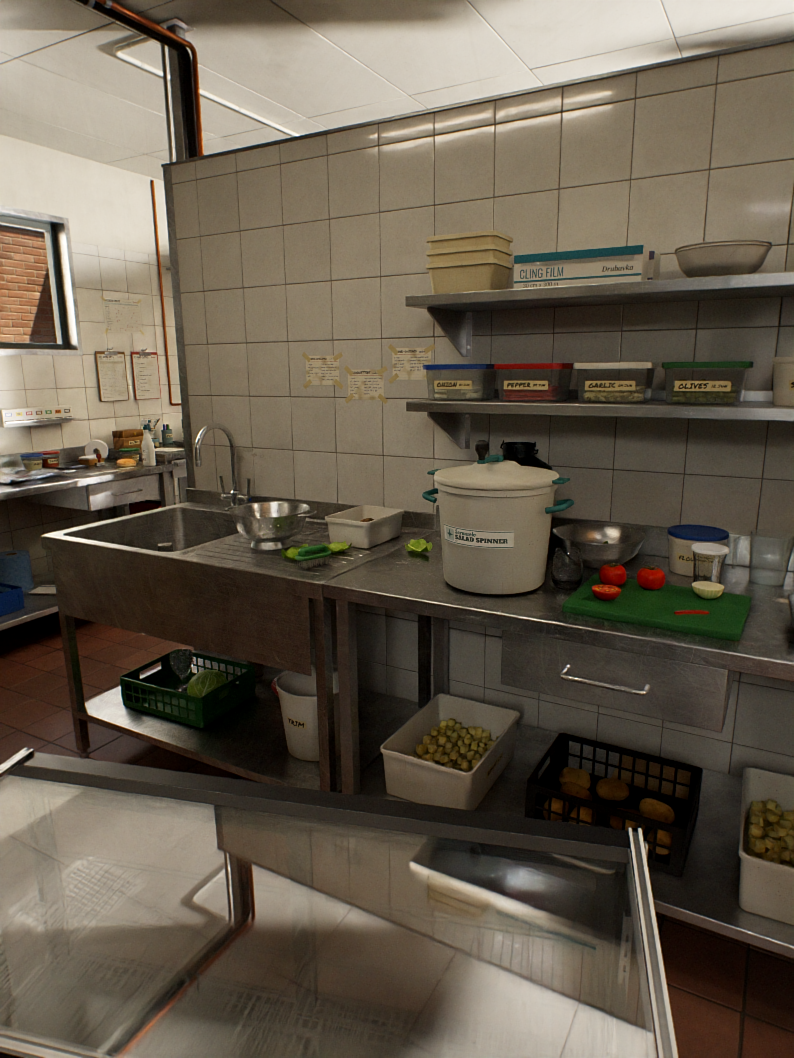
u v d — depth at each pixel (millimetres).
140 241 4656
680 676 1450
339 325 2467
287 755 2258
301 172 2414
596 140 1941
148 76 3064
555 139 1993
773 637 1452
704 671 1424
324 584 1847
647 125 1872
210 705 2447
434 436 2376
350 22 2604
